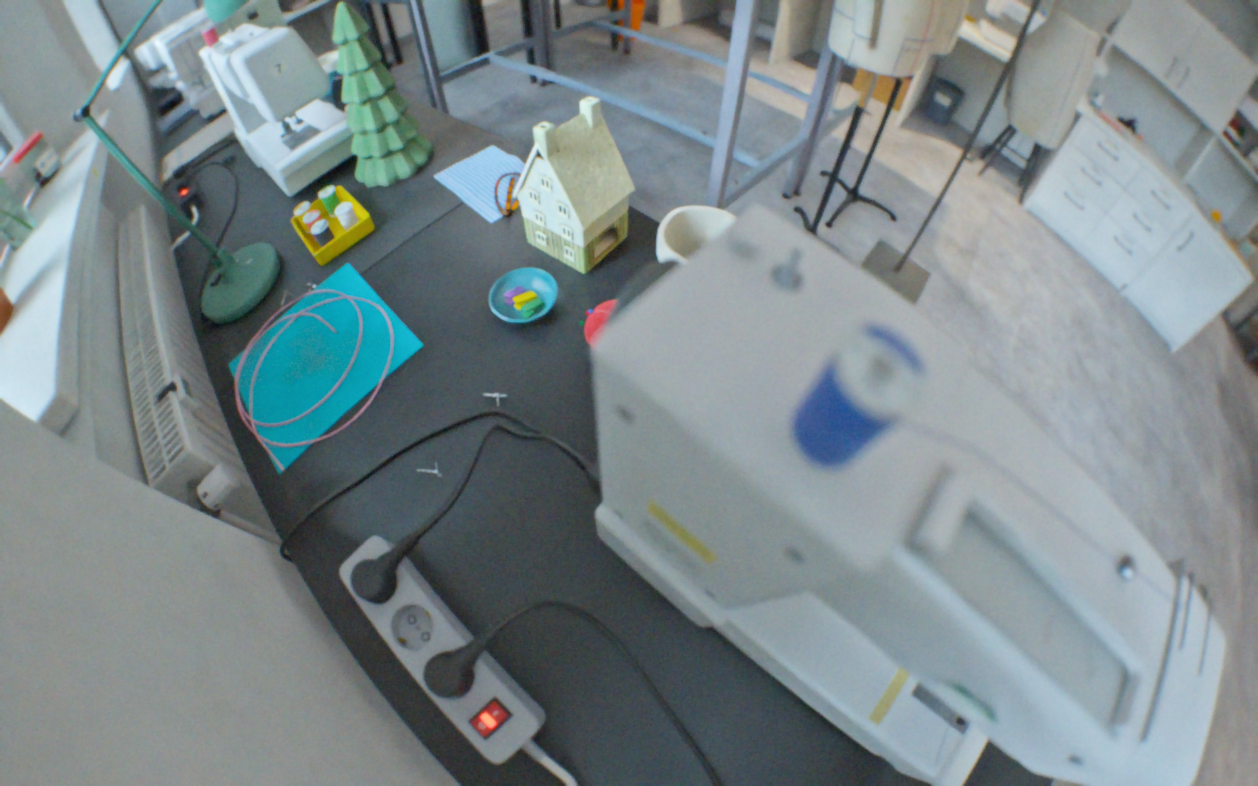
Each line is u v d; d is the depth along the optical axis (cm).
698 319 16.3
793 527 13.9
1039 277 159.8
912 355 10.6
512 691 30.9
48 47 34.8
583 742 31.7
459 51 239.6
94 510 19.0
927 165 198.0
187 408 49.4
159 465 44.4
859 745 29.9
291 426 45.7
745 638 29.3
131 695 12.9
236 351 51.5
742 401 14.7
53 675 8.8
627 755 31.1
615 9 228.6
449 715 29.4
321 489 42.4
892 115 225.1
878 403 9.9
